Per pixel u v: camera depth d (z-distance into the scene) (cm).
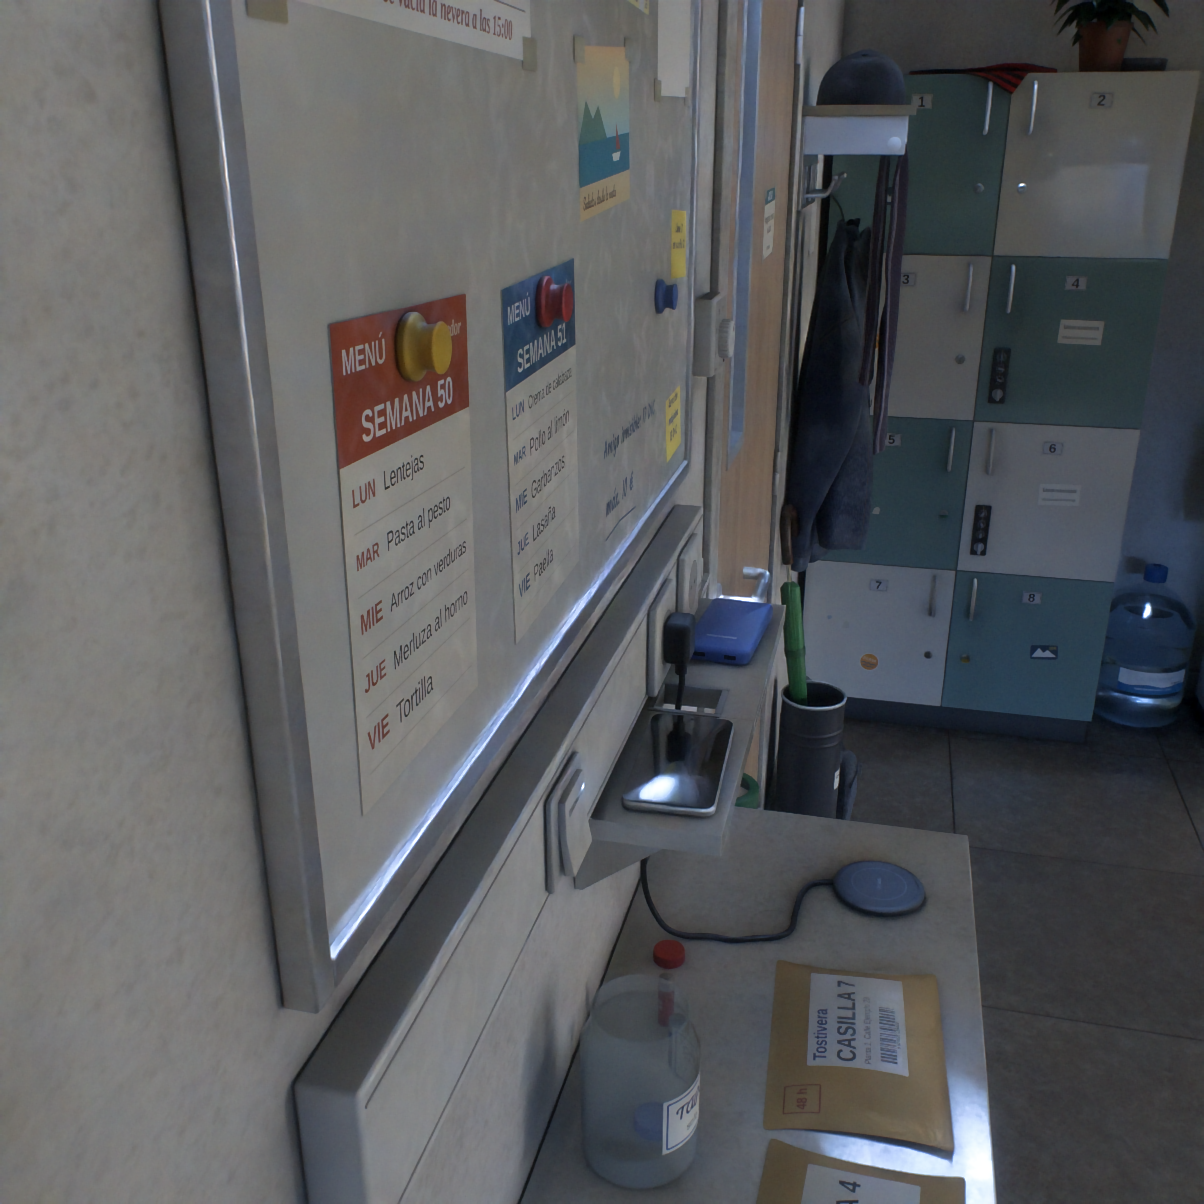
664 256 105.4
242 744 43.2
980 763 333.4
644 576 107.2
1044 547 321.2
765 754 266.6
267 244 39.6
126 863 36.9
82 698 34.1
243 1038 45.2
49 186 31.0
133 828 37.1
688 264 117.6
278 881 45.6
